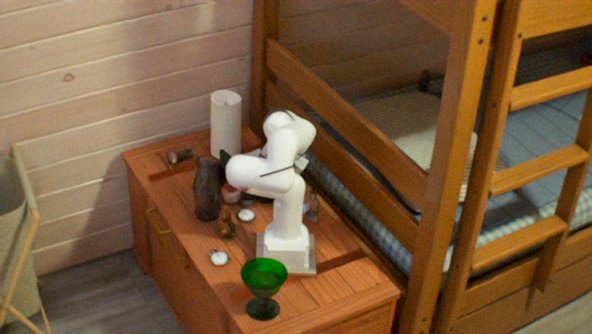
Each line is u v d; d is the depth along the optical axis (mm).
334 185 2779
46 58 2502
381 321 2363
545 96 1988
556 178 2774
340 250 2438
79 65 2582
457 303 2332
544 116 3110
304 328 2174
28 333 2733
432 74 3453
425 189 2189
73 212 2893
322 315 2216
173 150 2816
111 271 3023
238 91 2979
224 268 2351
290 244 2310
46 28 2444
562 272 2748
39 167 2717
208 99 2930
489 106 1966
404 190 2283
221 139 2734
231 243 2441
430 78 3461
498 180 2133
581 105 3185
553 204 2669
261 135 3031
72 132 2707
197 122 2962
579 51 3633
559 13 1955
